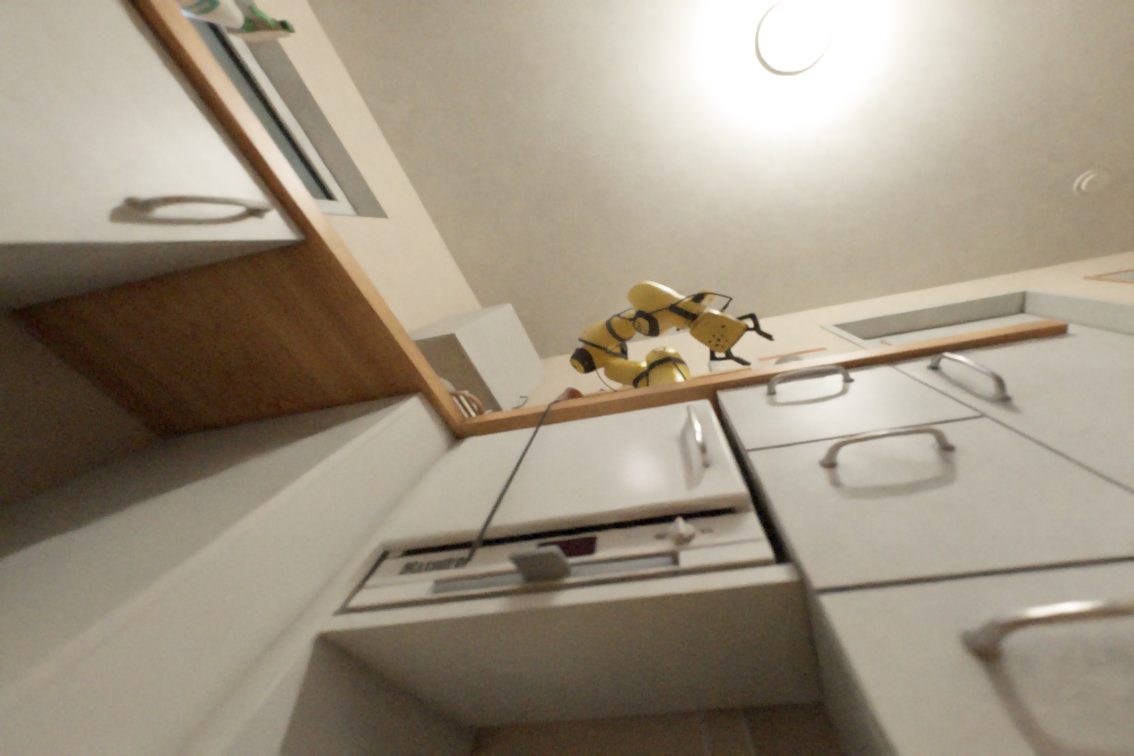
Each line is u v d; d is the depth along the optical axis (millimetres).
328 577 456
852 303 2290
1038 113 1816
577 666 427
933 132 1856
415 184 1981
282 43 1416
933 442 450
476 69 1736
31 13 351
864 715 257
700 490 436
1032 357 590
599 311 2344
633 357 2148
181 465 590
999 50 1696
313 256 585
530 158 1919
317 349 669
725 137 1870
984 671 238
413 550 490
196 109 469
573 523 441
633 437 582
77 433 675
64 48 367
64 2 377
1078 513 327
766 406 612
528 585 386
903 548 329
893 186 1980
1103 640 241
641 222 2075
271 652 377
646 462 511
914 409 522
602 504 447
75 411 681
